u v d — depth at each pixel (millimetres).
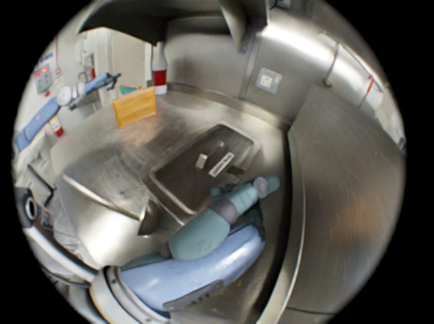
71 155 217
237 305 97
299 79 324
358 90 159
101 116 368
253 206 94
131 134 315
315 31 131
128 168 240
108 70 834
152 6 145
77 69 656
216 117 439
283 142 415
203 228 64
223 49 377
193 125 381
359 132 73
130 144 288
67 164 194
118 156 255
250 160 302
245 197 82
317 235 104
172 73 548
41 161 400
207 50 402
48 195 523
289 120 464
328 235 83
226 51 379
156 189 213
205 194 232
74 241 497
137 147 285
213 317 79
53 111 126
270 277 133
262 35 267
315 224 120
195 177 254
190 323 66
